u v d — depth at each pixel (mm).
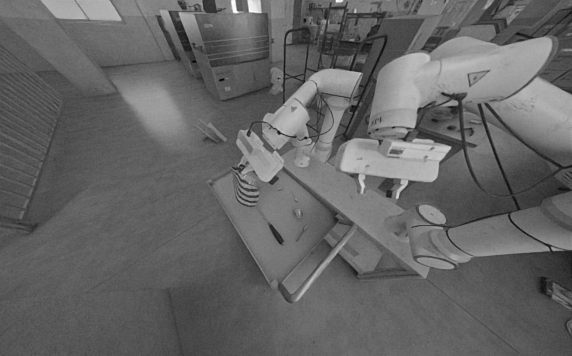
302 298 1088
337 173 1067
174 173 1947
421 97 266
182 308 1066
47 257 1314
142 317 831
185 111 3147
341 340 955
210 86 3513
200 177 1896
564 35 3857
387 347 939
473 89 238
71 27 4599
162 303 1008
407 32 2550
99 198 1700
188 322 1019
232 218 722
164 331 905
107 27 4921
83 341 587
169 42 5888
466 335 981
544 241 349
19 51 4403
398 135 292
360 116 2057
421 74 254
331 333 974
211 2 2594
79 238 1410
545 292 1115
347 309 1048
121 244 1364
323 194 946
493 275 1188
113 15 4937
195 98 3608
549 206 334
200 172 1955
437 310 1050
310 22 8017
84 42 4841
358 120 2106
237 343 952
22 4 2670
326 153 920
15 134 2536
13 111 3051
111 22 4978
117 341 675
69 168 2021
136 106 3297
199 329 996
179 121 2864
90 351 589
